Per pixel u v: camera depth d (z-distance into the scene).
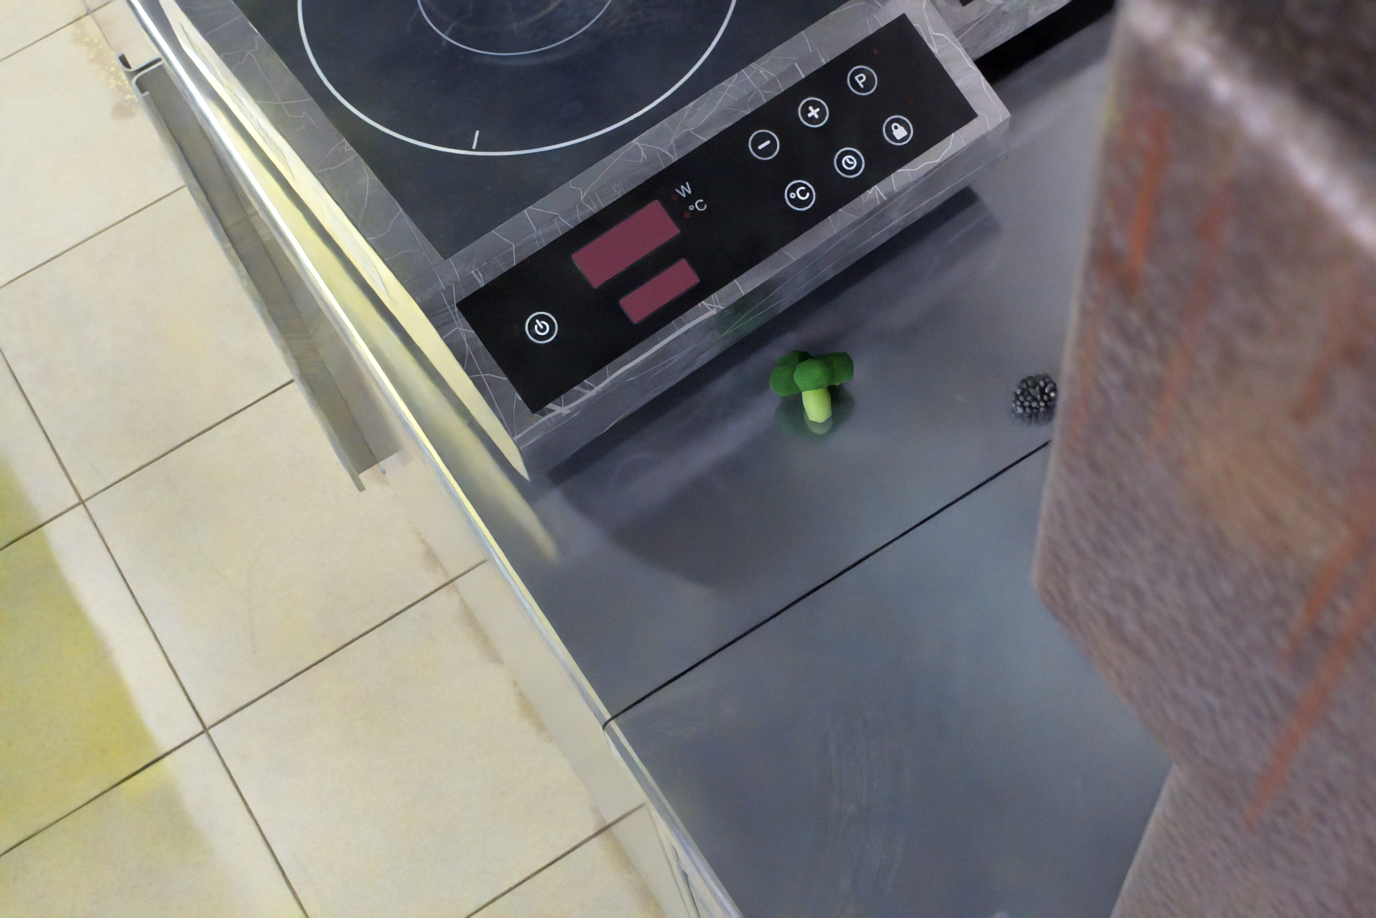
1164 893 0.287
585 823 1.923
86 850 1.962
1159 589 0.187
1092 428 0.180
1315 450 0.144
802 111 1.074
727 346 1.088
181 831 1.961
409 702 2.002
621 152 1.063
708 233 1.057
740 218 1.061
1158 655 0.198
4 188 2.369
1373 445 0.136
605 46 1.099
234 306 2.254
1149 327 0.158
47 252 2.317
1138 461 0.175
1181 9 0.131
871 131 1.079
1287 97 0.127
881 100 1.083
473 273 1.036
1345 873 0.185
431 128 1.084
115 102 2.415
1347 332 0.131
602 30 1.105
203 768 1.990
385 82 1.103
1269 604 0.166
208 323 2.246
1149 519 0.180
